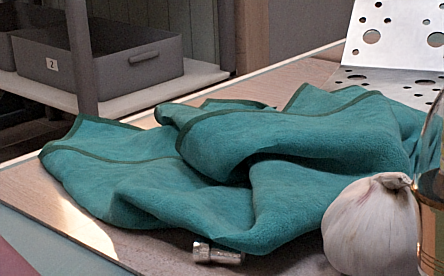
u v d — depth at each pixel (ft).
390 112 1.258
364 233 0.926
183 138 1.257
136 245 1.116
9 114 9.109
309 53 2.153
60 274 1.069
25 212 1.239
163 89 6.338
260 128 1.187
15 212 1.260
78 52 5.461
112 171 1.327
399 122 1.310
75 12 5.349
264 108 1.545
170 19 7.379
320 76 1.875
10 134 8.916
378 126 1.191
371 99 1.297
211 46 7.079
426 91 1.702
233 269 1.041
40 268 1.087
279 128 1.181
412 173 1.244
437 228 0.793
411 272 0.935
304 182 1.101
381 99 1.296
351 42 1.949
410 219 0.928
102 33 7.404
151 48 6.311
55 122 9.243
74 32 5.417
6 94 9.076
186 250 1.095
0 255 0.319
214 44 7.050
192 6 7.095
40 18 8.088
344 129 1.171
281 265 1.045
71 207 1.246
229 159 1.165
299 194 1.057
